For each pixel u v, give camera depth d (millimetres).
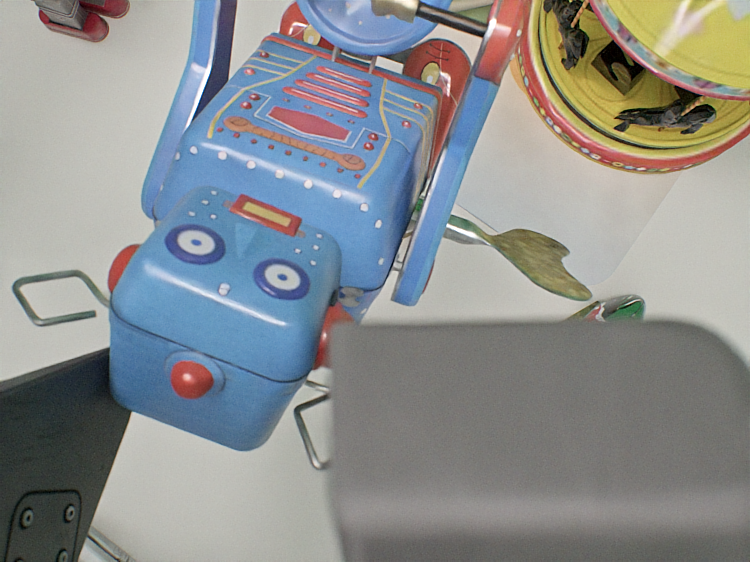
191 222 119
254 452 528
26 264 547
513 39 136
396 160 154
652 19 359
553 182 528
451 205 167
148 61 555
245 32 553
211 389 118
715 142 500
